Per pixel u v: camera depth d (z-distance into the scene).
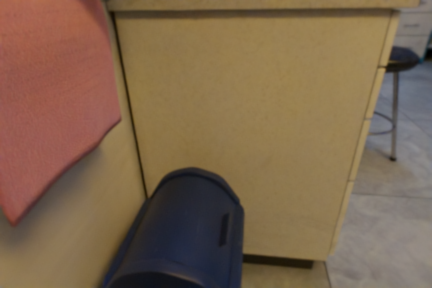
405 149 1.484
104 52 0.382
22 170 0.247
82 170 0.486
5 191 0.228
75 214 0.471
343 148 0.637
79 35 0.323
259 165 0.688
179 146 0.689
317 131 0.625
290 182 0.701
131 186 0.696
